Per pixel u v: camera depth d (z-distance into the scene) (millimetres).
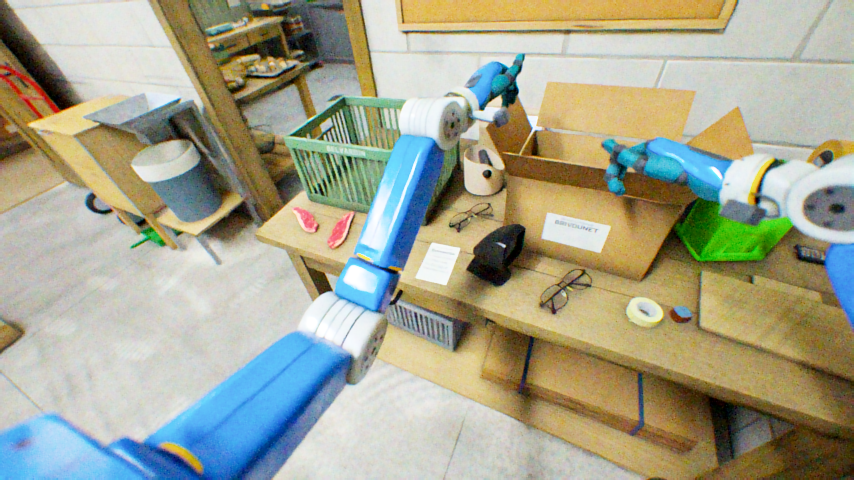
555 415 1094
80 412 1495
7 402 1567
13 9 2062
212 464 223
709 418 1043
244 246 2220
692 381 558
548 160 546
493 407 1131
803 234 744
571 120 775
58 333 1839
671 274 702
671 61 848
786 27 726
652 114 708
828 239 294
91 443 168
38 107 2369
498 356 1161
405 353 1307
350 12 1115
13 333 1826
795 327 581
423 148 437
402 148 454
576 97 768
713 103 865
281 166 2491
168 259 2202
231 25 3711
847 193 274
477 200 954
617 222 633
